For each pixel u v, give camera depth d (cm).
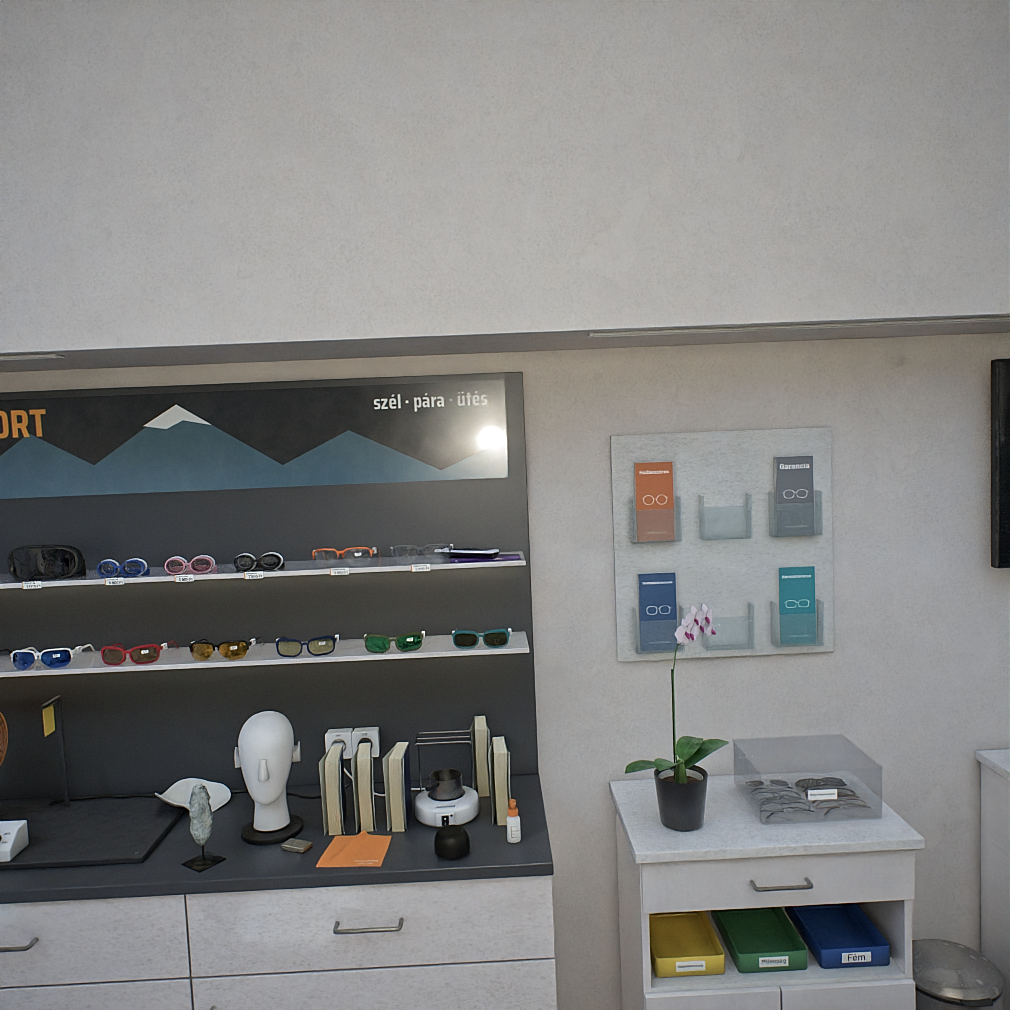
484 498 226.0
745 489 228.4
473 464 225.3
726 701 233.7
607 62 182.1
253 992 184.4
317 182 182.5
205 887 181.2
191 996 184.4
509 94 182.1
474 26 180.9
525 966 185.4
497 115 182.4
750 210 185.0
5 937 182.2
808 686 234.0
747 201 184.9
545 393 226.6
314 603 226.9
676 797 200.2
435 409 224.0
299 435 223.7
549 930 184.9
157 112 180.7
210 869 185.9
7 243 181.9
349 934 183.9
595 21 181.5
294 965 184.2
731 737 234.5
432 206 183.4
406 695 229.3
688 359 226.8
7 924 182.0
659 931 220.1
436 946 184.6
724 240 185.4
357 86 181.3
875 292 186.9
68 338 183.6
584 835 235.5
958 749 236.2
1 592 224.8
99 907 182.2
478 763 217.6
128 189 181.7
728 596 230.3
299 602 226.8
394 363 225.1
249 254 183.2
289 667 228.0
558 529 229.3
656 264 185.4
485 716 230.2
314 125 181.6
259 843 196.2
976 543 232.2
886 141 184.7
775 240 185.6
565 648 231.6
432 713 229.8
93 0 178.8
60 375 223.3
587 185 183.8
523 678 229.7
